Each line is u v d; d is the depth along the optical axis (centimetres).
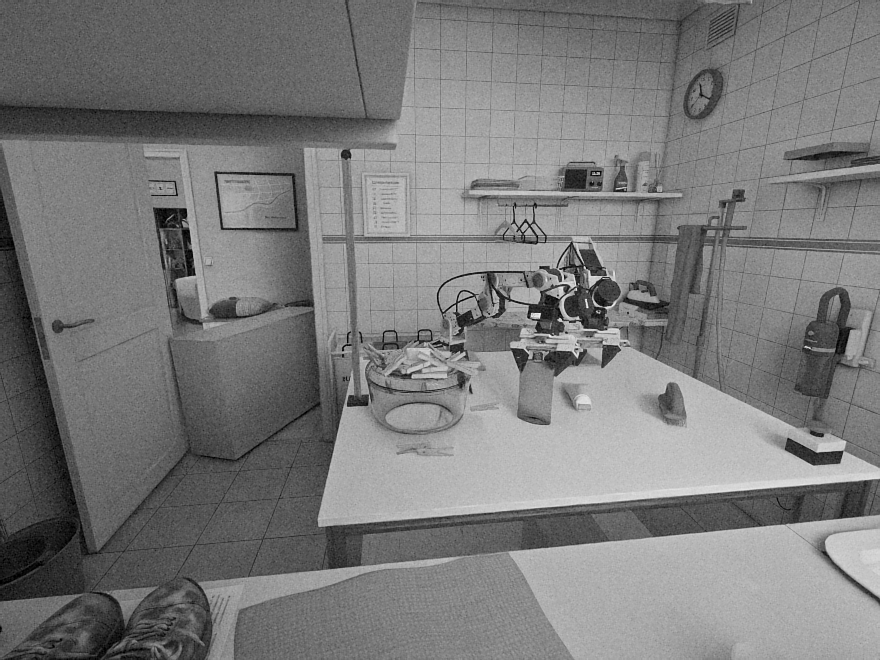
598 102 251.7
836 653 51.4
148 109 20.1
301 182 396.9
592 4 235.0
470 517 78.4
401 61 14.2
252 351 267.0
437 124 243.0
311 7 10.8
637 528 167.9
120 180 207.3
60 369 165.9
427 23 229.9
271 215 399.4
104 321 193.6
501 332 279.1
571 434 102.2
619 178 249.2
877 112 150.0
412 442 98.2
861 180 155.6
